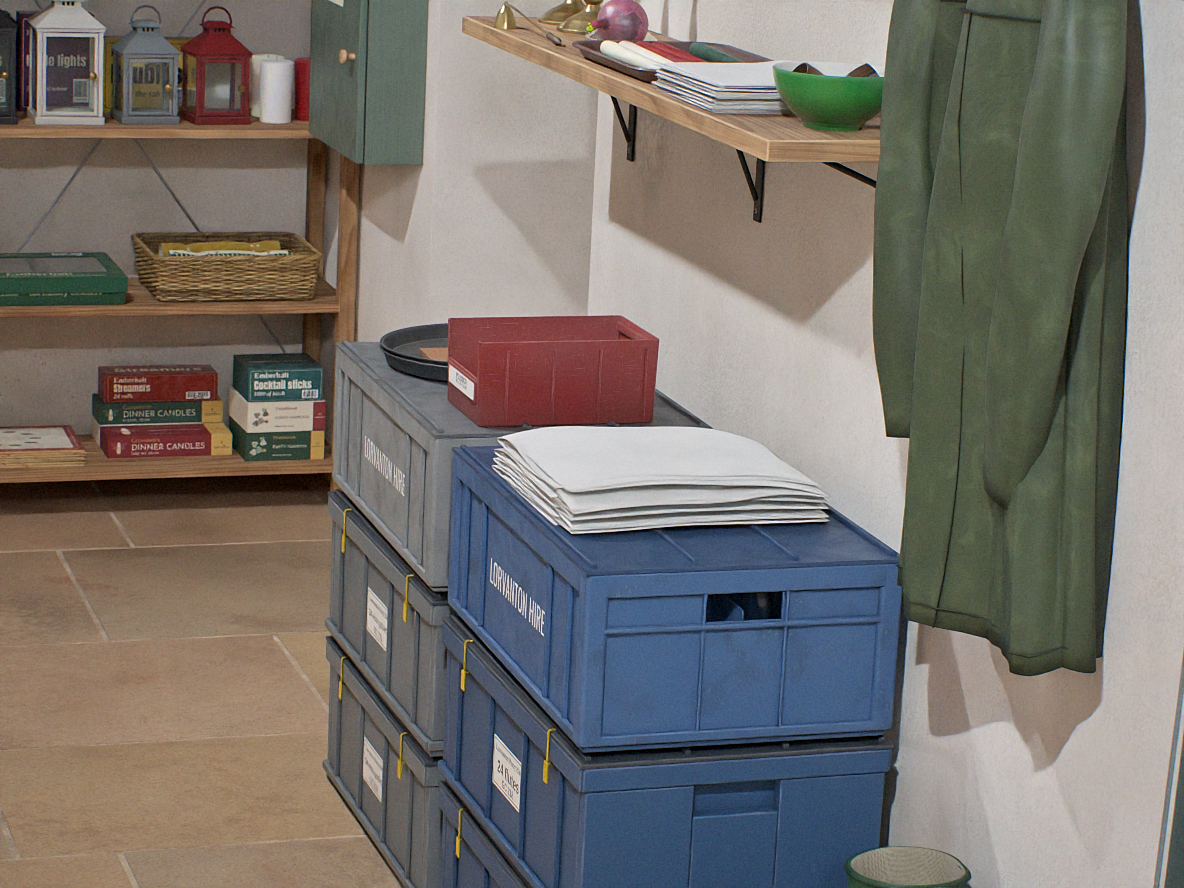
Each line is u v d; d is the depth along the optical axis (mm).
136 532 6210
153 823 4637
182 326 6600
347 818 4698
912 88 3357
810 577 3639
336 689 4801
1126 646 3233
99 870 4443
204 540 6177
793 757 3689
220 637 5555
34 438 6367
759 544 3701
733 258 4299
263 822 4664
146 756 4923
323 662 5442
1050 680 3403
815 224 4011
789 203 4095
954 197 3263
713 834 3681
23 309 6141
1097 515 3216
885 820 3848
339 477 4728
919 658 3736
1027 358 3117
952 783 3656
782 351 4134
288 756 4956
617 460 3823
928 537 3372
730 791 3697
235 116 6261
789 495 3790
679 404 4527
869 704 3713
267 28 6503
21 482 6546
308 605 5776
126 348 6574
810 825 3720
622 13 4277
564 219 5887
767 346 4185
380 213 6174
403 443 4364
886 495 3817
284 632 5609
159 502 6445
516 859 3858
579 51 4266
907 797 3782
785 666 3666
